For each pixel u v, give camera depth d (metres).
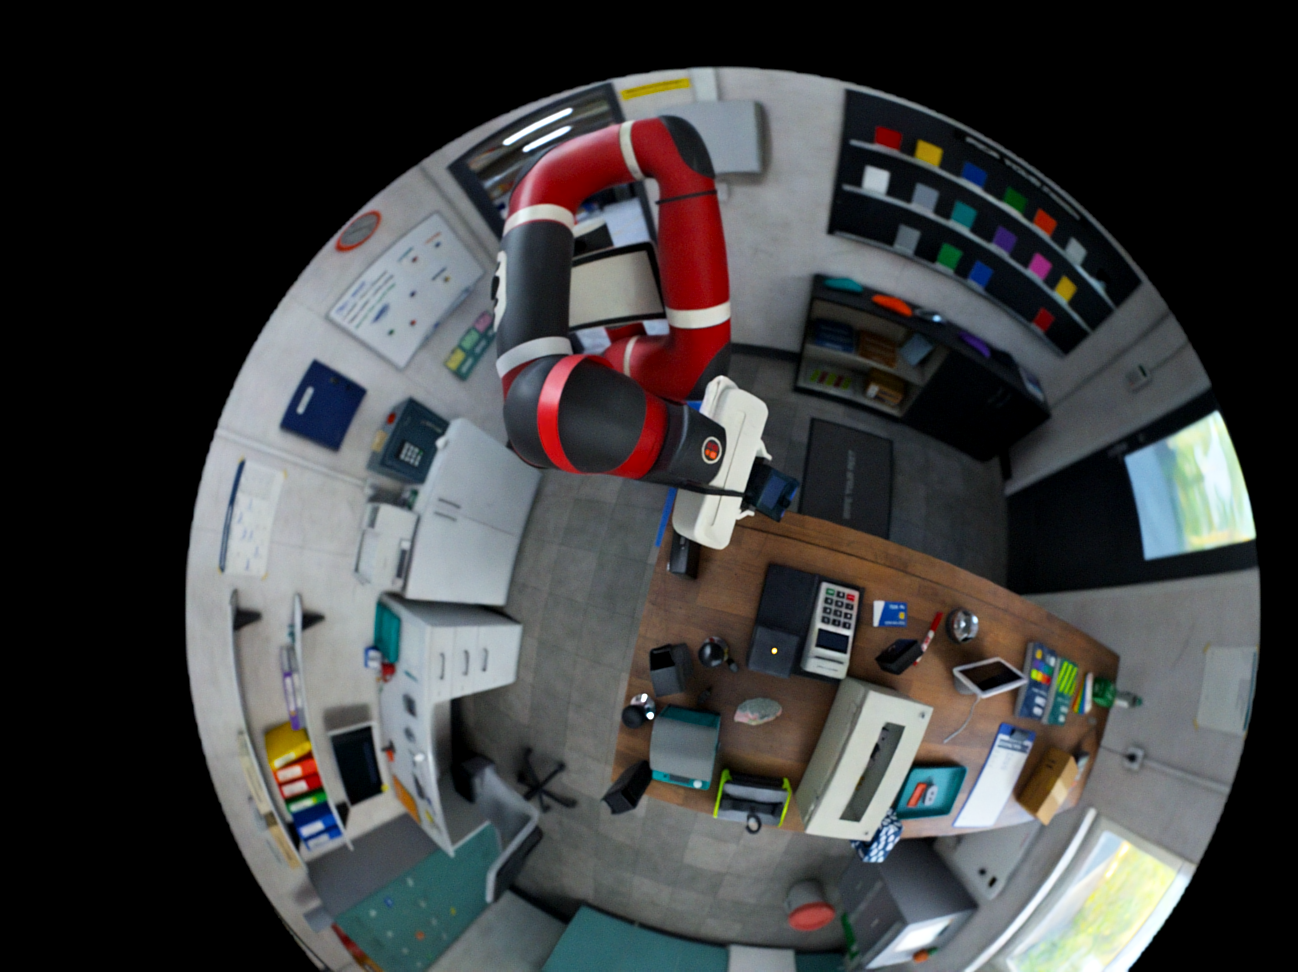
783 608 0.524
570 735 1.514
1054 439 0.777
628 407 0.162
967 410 1.016
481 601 1.346
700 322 0.277
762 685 0.532
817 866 1.360
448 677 0.989
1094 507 0.582
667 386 0.401
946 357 0.778
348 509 0.548
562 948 0.909
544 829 1.517
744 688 0.535
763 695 0.531
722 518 0.324
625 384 0.157
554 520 1.569
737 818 0.477
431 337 0.549
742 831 1.412
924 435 1.399
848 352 1.058
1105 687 0.367
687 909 1.411
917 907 0.726
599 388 0.142
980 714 0.486
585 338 1.644
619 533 1.527
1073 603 0.749
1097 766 0.386
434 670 0.897
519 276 0.104
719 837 1.421
